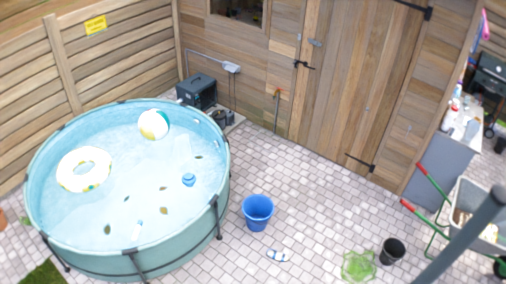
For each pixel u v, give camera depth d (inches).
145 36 132.75
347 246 101.53
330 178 124.59
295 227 107.07
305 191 119.25
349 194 118.57
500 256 83.98
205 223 91.54
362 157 119.79
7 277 84.40
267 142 139.73
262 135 143.03
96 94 124.48
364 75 100.74
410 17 80.26
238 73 137.88
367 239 103.71
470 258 95.52
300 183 122.45
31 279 84.57
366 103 106.05
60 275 88.40
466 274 90.90
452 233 84.54
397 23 83.89
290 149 136.65
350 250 100.47
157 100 126.93
